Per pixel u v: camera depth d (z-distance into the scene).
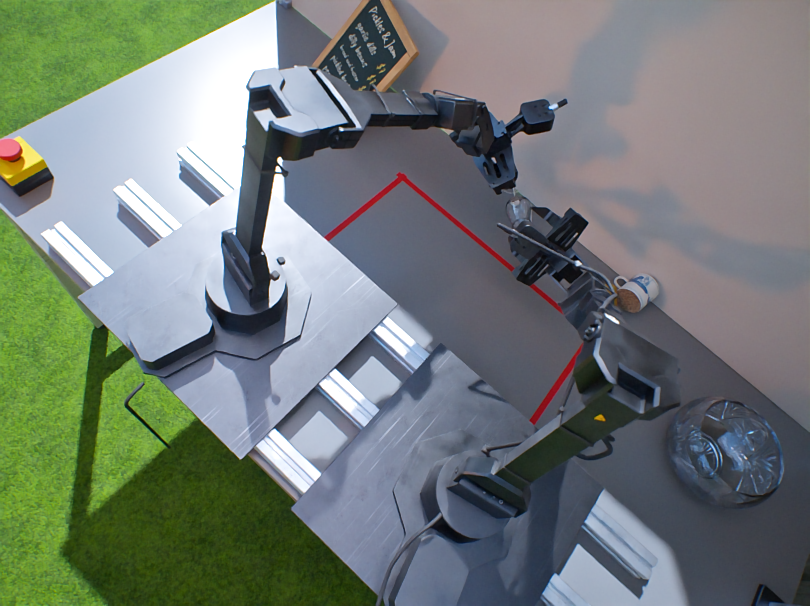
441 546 0.763
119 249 0.947
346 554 0.780
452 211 1.148
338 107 0.594
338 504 0.807
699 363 1.124
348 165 1.138
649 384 0.507
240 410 0.833
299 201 1.073
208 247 0.937
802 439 1.100
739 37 0.744
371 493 0.824
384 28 1.066
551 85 0.983
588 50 0.896
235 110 1.133
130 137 1.049
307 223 1.002
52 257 0.915
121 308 0.858
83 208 0.965
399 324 1.007
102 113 1.058
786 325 0.986
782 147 0.798
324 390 0.885
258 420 0.832
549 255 0.860
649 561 0.881
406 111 0.669
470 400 0.925
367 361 0.962
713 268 1.009
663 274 1.095
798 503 1.035
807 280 0.905
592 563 0.899
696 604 0.909
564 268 0.842
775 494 1.032
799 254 0.885
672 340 1.133
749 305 1.010
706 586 0.926
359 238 1.068
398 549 0.798
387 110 0.644
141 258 0.901
